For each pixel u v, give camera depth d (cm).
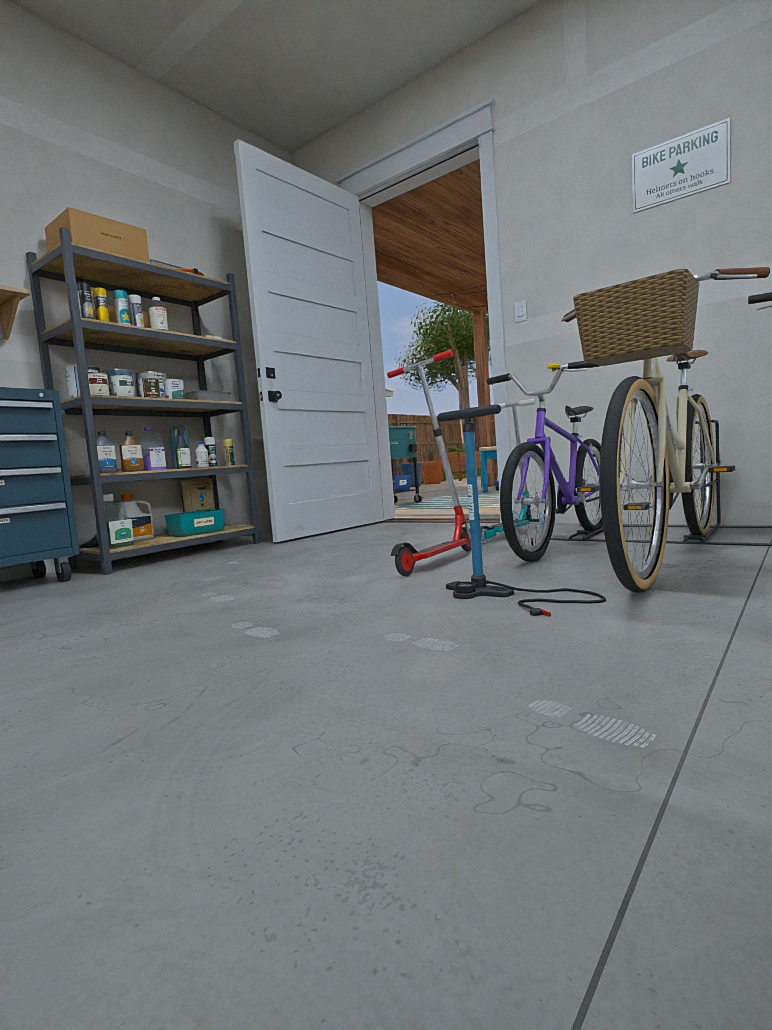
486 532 284.7
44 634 176.9
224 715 106.8
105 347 326.9
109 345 328.7
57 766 92.6
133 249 302.5
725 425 286.4
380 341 438.5
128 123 342.6
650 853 62.7
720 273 169.2
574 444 274.2
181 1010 48.8
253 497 357.1
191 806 78.3
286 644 147.2
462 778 79.8
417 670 121.9
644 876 59.5
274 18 315.8
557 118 320.0
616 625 142.0
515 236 342.6
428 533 345.6
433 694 108.8
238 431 404.2
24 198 297.3
